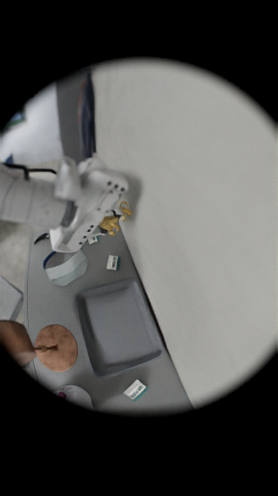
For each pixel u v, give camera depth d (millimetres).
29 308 356
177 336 270
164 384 279
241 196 96
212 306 153
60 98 1063
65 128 1395
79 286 442
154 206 261
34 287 405
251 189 85
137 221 382
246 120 67
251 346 94
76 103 1201
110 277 480
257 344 87
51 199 166
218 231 129
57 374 253
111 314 399
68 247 277
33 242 517
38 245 513
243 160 84
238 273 112
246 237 99
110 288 445
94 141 1119
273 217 73
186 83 100
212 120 96
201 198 142
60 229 225
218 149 103
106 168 196
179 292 232
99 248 548
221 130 92
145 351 340
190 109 113
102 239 577
